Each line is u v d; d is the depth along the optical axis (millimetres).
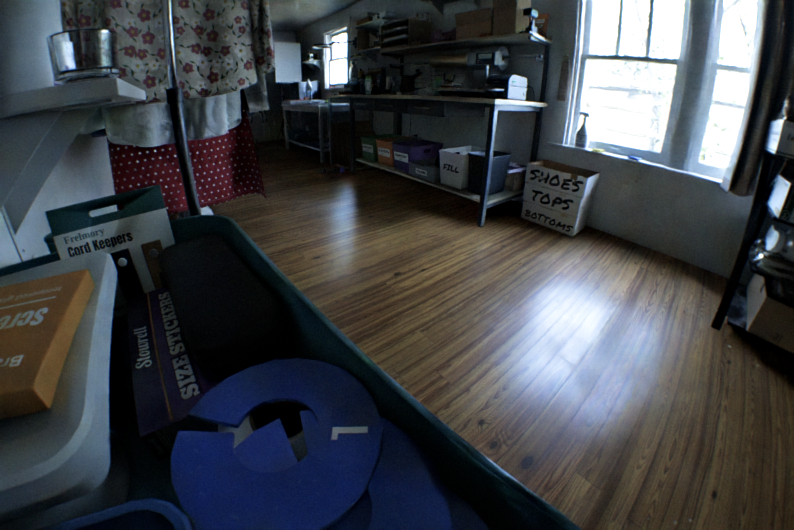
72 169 721
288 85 5876
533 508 74
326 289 1436
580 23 1797
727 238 1338
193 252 247
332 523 76
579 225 1987
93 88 235
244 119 1132
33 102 202
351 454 99
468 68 2661
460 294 1400
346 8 4024
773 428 530
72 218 217
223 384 132
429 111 2254
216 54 723
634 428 697
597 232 2016
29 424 74
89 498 89
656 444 632
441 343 1113
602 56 1779
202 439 102
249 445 104
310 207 2457
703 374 812
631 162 1732
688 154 1459
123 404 169
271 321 180
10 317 104
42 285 133
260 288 203
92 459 77
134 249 259
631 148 1784
